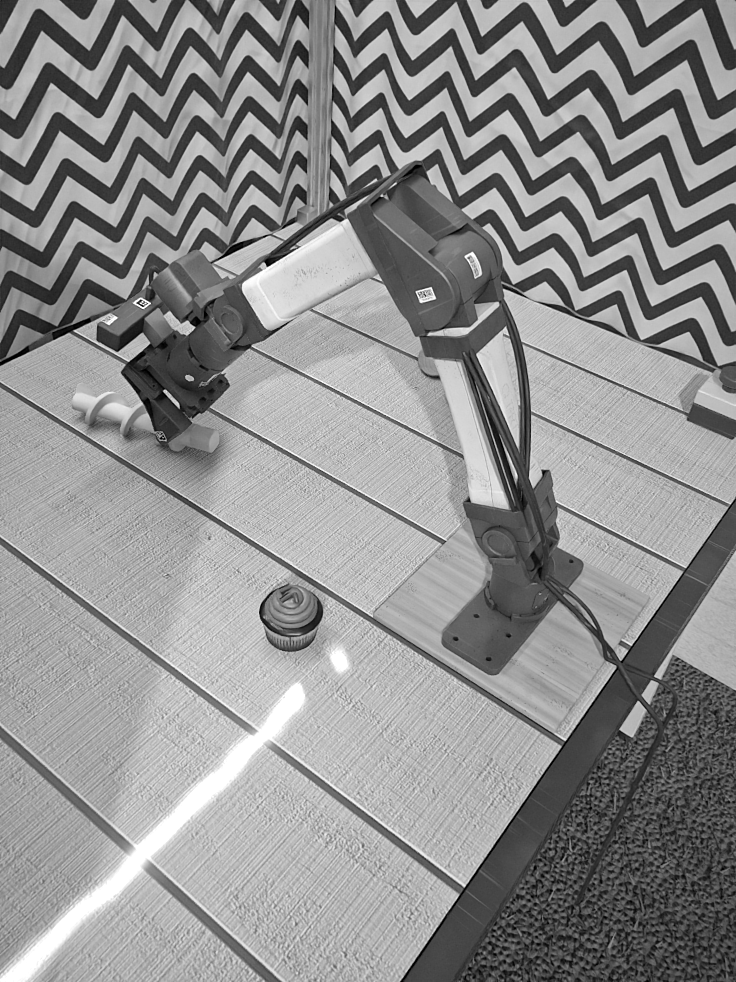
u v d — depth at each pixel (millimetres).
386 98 1482
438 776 826
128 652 910
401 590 981
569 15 1232
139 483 1099
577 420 1249
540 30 1268
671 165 1250
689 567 1052
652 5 1160
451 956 714
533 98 1325
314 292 859
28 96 1133
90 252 1316
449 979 701
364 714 871
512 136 1374
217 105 1384
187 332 1357
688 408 1286
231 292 908
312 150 1582
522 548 876
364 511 1086
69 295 1324
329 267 831
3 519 1040
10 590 961
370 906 735
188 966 694
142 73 1245
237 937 712
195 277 960
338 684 895
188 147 1379
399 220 753
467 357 771
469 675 904
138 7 1194
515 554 874
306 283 858
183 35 1279
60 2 1107
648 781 1792
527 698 885
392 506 1095
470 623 939
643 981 1513
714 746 1862
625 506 1121
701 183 1231
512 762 842
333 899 738
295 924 722
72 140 1208
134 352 1309
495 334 801
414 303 770
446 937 724
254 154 1501
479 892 752
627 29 1199
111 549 1014
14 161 1159
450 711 880
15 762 813
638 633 968
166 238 1424
